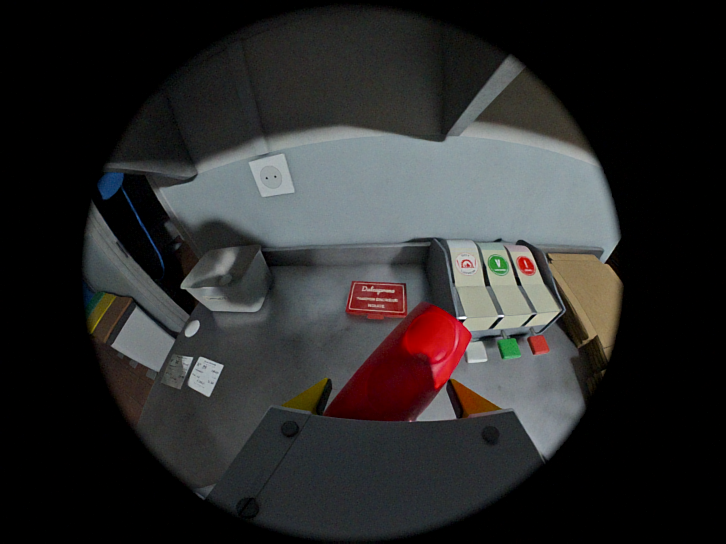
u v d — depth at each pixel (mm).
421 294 406
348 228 442
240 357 340
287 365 323
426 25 148
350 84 234
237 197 400
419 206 382
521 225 372
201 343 367
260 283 423
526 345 282
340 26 164
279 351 345
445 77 199
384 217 411
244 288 362
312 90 243
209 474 179
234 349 353
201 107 248
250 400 278
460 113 189
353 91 242
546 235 376
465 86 157
